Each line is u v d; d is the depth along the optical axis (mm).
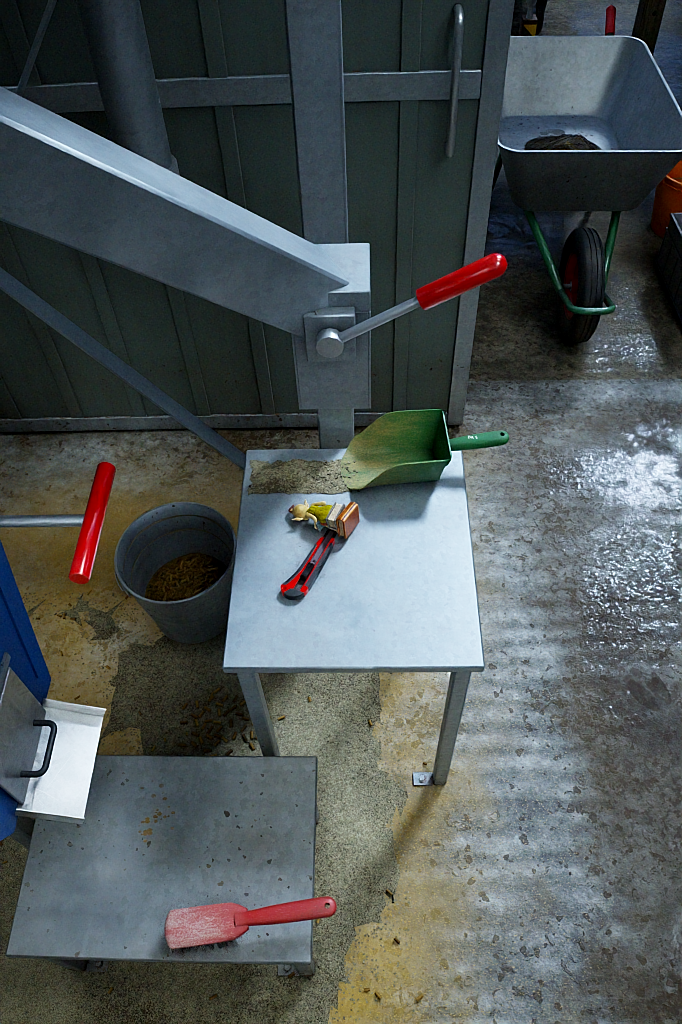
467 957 1578
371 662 1285
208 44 1568
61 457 2444
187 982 1564
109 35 1245
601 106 2957
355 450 1558
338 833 1734
